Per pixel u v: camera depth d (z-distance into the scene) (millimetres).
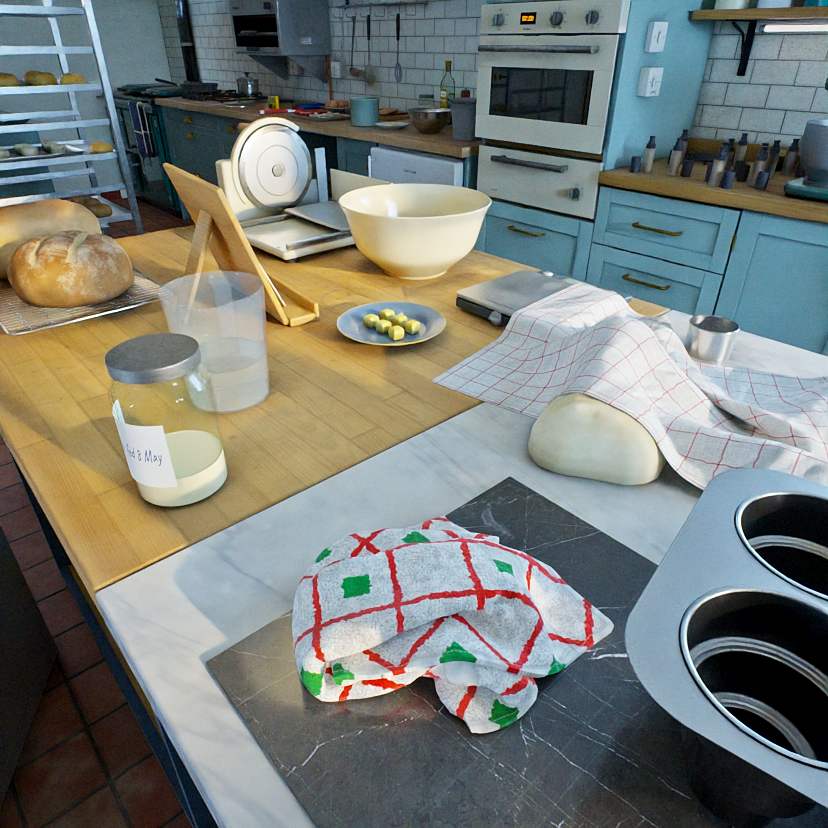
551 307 969
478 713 404
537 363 845
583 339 783
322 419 742
